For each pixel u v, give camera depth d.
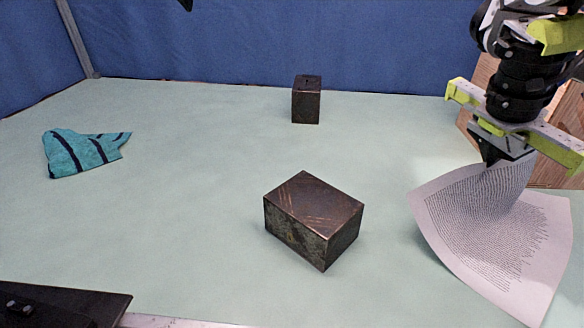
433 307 0.353
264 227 0.450
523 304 0.357
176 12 0.829
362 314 0.344
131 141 0.643
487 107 0.364
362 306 0.352
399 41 0.816
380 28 0.808
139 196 0.500
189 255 0.405
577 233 0.454
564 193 0.531
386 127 0.721
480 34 0.358
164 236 0.431
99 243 0.419
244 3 0.804
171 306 0.347
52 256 0.399
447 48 0.812
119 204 0.483
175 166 0.572
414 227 0.456
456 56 0.821
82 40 0.902
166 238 0.428
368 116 0.768
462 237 0.428
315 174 0.561
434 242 0.406
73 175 0.542
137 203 0.486
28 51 0.772
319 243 0.363
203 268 0.389
